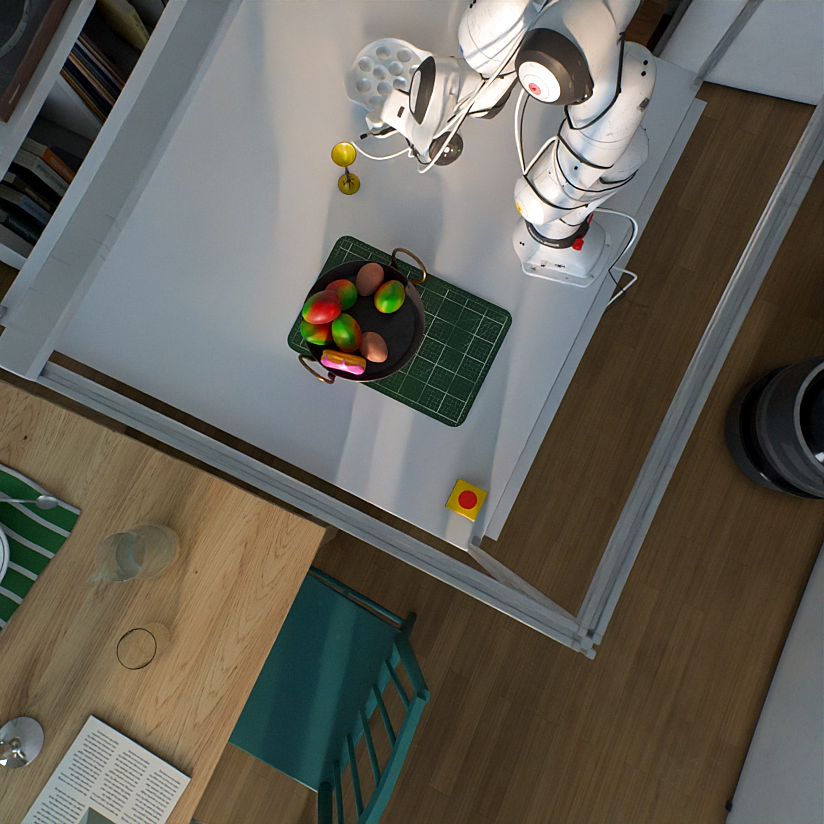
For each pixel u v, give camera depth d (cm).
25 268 166.7
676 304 237.3
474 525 159.0
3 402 158.0
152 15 200.6
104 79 187.4
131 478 155.8
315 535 154.1
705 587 225.8
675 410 63.3
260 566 153.3
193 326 165.0
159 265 166.8
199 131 170.9
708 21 221.9
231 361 163.9
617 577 61.6
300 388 163.0
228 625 151.8
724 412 232.7
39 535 154.2
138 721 149.6
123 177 64.4
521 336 164.5
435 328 164.5
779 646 223.7
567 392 233.7
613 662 223.0
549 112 171.3
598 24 99.2
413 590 225.7
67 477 155.9
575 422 232.4
